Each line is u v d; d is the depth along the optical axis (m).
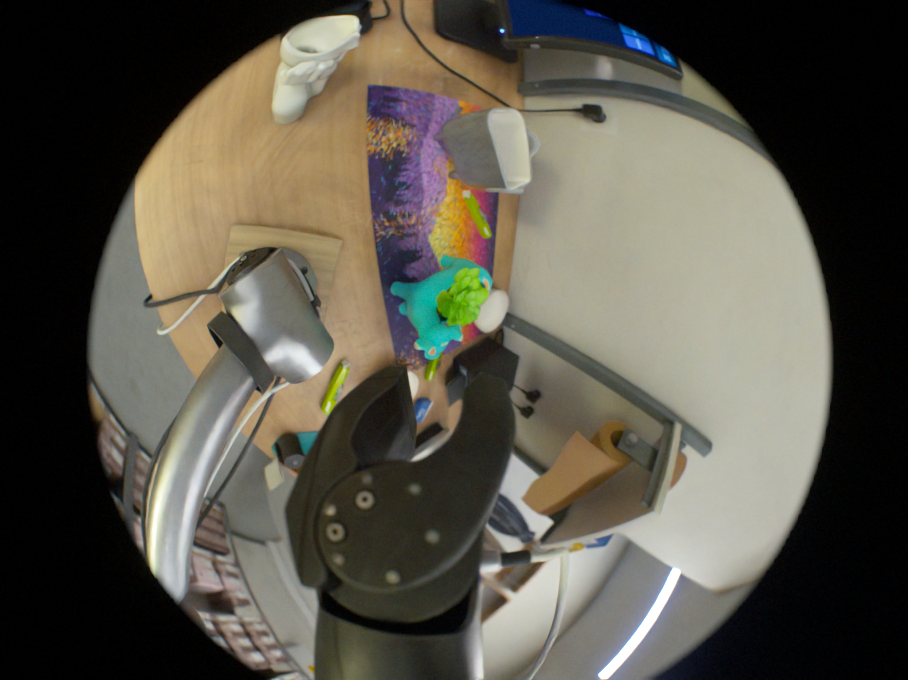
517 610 1.122
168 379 0.434
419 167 0.251
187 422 0.064
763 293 0.107
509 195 0.398
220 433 0.087
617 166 0.234
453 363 0.581
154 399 0.355
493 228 0.422
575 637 0.668
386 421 0.114
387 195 0.251
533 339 0.562
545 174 0.348
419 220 0.308
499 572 1.446
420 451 0.574
